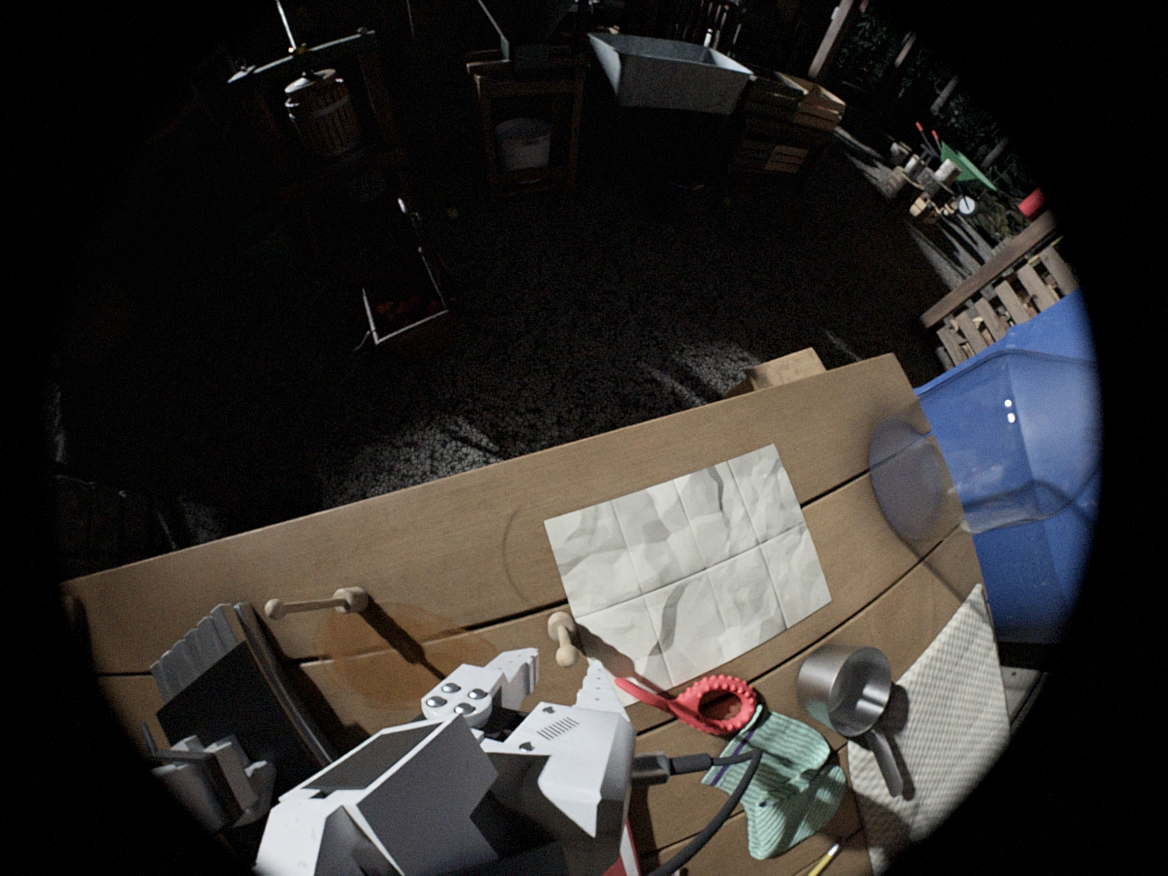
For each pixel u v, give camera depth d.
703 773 0.222
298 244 1.351
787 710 0.242
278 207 1.220
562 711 0.097
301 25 1.919
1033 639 0.255
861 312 1.600
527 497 0.295
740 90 1.200
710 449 0.320
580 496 0.298
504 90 1.087
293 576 0.254
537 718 0.092
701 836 0.051
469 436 1.206
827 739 0.230
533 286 1.442
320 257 1.373
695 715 0.228
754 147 1.649
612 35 1.148
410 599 0.259
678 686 0.249
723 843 0.195
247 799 0.119
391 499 0.285
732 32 2.442
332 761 0.192
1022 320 0.956
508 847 0.052
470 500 0.290
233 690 0.176
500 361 1.310
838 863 0.175
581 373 1.315
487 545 0.279
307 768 0.165
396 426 1.199
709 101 1.261
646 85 1.152
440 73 2.410
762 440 0.327
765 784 0.214
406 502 0.285
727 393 1.285
